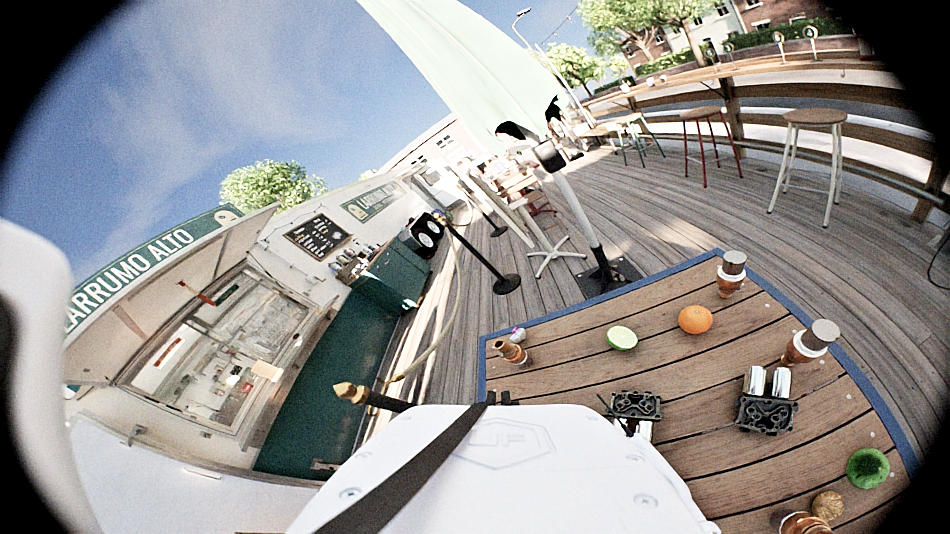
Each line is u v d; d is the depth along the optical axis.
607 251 1.504
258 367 1.086
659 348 0.321
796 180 0.630
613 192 2.006
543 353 0.475
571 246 1.813
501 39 0.357
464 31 0.349
